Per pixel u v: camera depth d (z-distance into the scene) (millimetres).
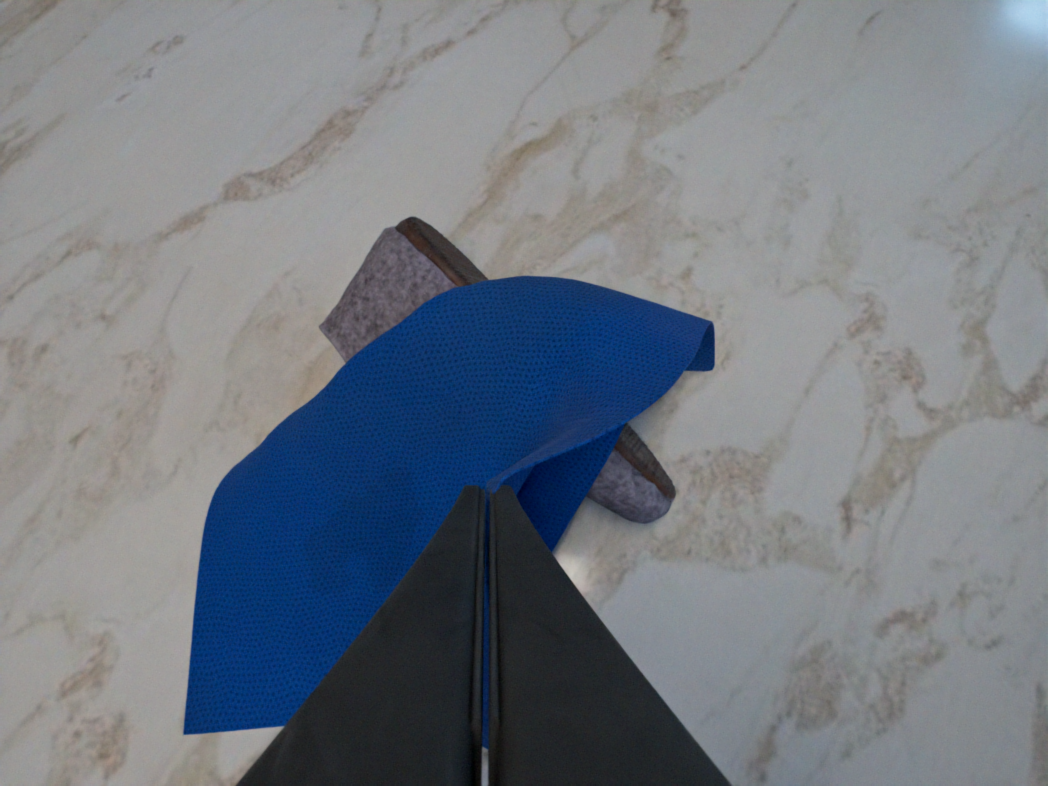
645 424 267
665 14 347
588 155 315
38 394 275
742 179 309
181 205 308
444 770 81
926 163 311
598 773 80
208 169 315
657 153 315
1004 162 310
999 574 244
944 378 272
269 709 230
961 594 242
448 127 322
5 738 229
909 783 221
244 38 345
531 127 321
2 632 241
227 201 308
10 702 233
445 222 302
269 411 271
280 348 281
